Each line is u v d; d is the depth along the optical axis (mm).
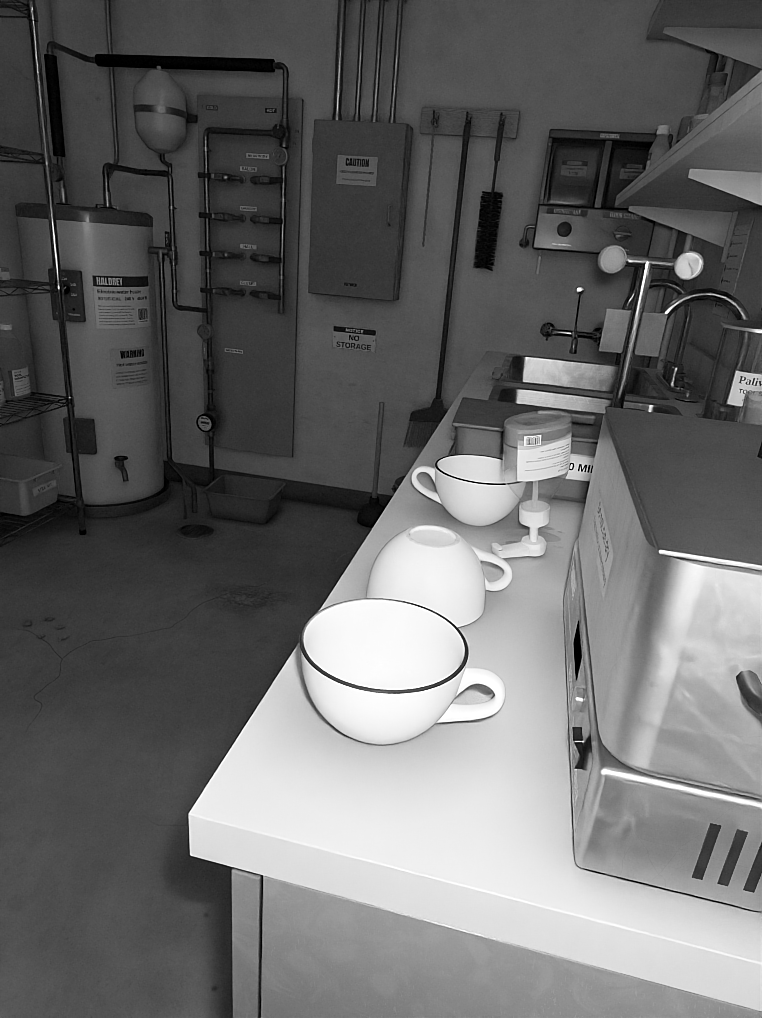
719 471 400
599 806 334
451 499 773
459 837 375
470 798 402
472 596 582
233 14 2614
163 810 1492
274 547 2780
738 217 1730
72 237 2523
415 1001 386
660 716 309
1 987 1127
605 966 343
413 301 2833
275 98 2667
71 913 1255
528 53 2436
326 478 3213
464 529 786
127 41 2738
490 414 943
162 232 2981
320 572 2604
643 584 303
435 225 2710
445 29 2469
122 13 2706
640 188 1362
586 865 349
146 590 2378
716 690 298
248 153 2763
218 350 3094
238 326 3032
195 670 1970
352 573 661
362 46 2505
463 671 421
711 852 328
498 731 460
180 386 3223
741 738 303
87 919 1247
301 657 424
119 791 1532
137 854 1383
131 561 2572
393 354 2931
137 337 2782
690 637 292
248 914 396
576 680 449
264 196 2808
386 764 423
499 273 2717
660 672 302
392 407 3015
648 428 490
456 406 1390
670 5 1508
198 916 1269
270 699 474
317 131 2586
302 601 2388
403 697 390
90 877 1327
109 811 1478
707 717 304
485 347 2830
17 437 2954
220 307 3020
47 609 2215
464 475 849
